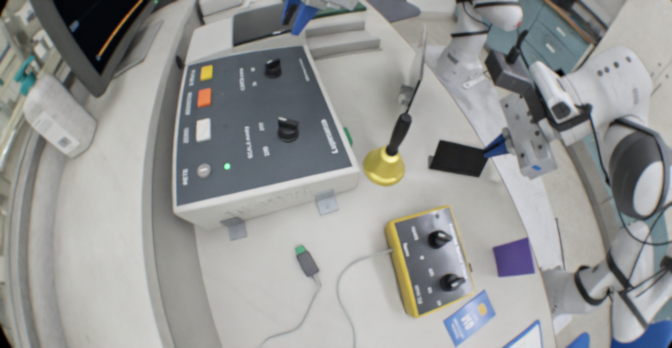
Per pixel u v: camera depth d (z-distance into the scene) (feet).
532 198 1.817
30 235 0.301
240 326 0.819
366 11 1.935
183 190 0.765
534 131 0.756
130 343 0.369
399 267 0.881
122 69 0.883
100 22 0.523
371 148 1.233
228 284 0.902
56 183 0.584
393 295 0.915
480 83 2.485
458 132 1.310
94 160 0.645
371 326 0.852
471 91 2.396
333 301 0.900
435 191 1.137
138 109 0.766
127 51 0.976
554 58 3.576
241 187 0.822
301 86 1.119
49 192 0.514
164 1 1.278
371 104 1.369
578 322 2.401
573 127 0.570
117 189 0.599
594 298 0.673
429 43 5.799
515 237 1.025
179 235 0.836
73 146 0.585
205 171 0.803
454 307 0.880
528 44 4.199
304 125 1.005
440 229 0.913
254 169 0.865
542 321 0.783
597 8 2.093
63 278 0.386
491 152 1.021
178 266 0.740
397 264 0.903
